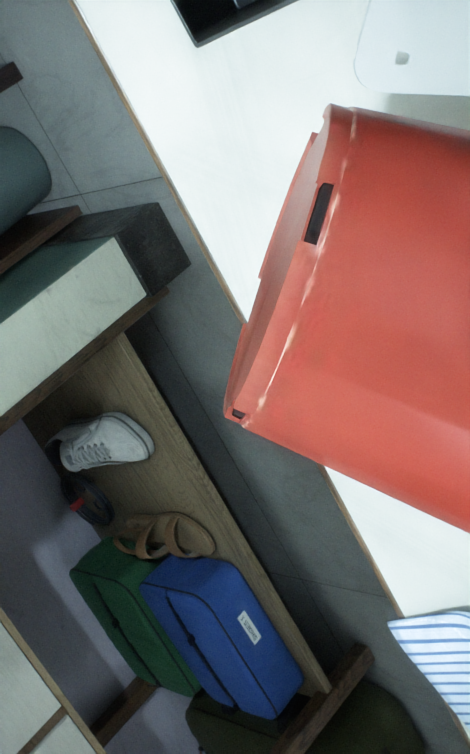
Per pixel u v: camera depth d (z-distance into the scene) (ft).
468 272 0.775
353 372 0.796
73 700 7.932
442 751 7.560
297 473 6.549
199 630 6.801
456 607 1.687
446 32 0.796
